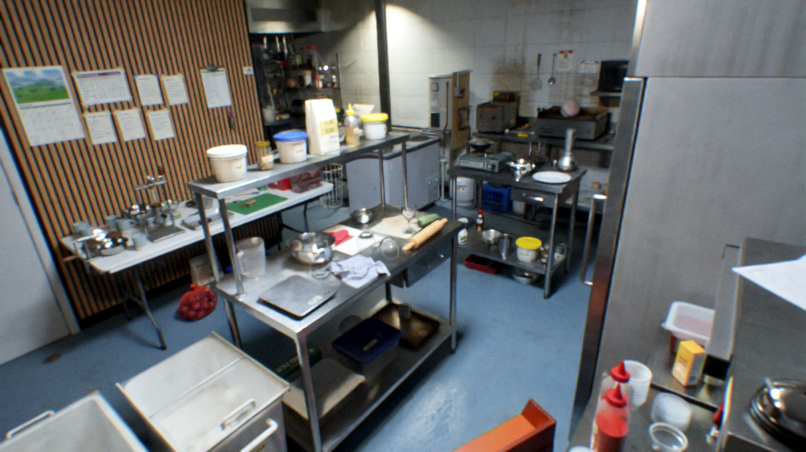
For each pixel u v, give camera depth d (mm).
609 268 1546
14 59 2520
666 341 1364
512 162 3172
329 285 1786
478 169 3304
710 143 1240
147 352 2833
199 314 3101
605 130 4381
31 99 2613
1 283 2691
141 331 3054
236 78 3633
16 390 2560
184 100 3333
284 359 2704
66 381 2611
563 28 4341
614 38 4090
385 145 2243
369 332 2326
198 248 3684
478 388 2401
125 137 3063
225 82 3552
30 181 2696
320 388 2026
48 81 2659
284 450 1657
